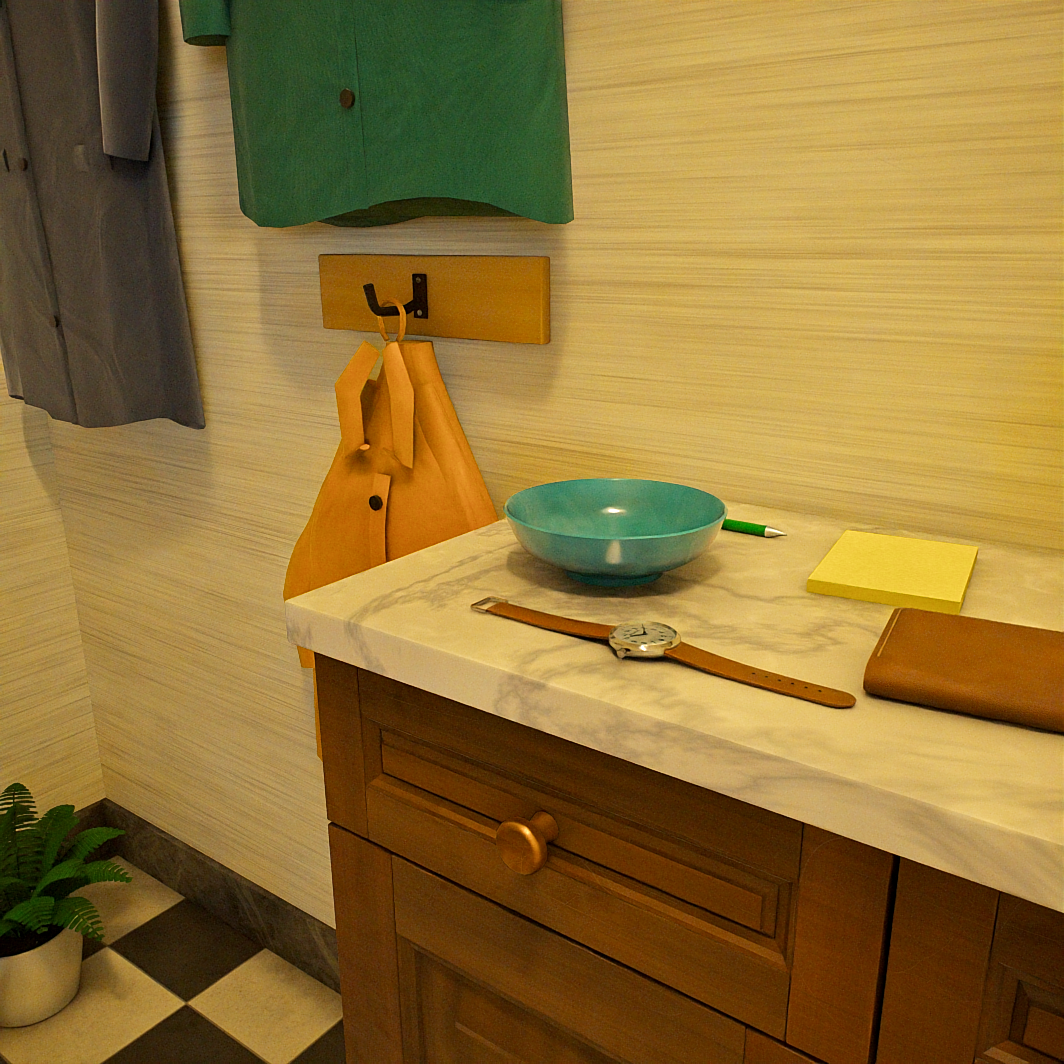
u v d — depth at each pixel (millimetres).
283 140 923
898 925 438
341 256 1039
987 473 723
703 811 487
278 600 1278
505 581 647
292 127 909
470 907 613
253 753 1402
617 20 809
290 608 615
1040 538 713
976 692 456
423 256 973
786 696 485
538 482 975
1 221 1253
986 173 676
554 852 564
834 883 452
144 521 1425
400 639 561
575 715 495
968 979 424
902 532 746
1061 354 676
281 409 1182
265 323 1161
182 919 1556
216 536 1326
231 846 1502
